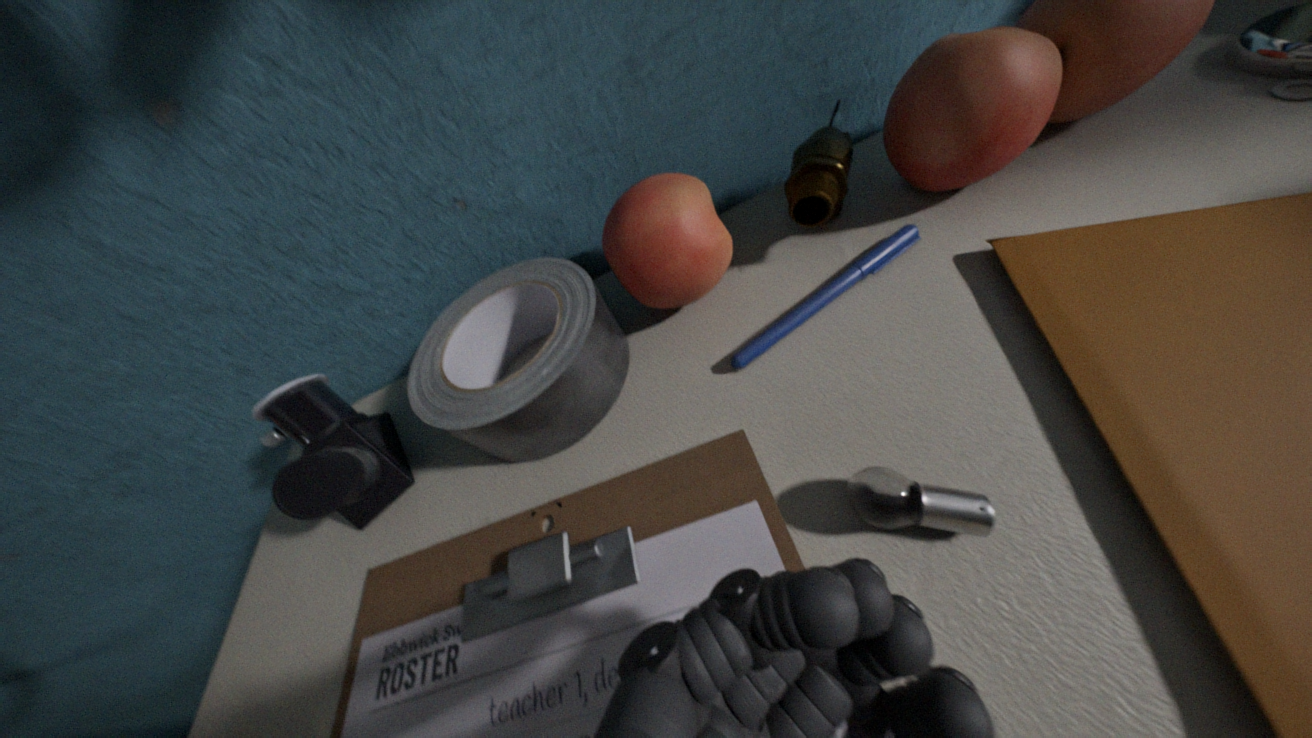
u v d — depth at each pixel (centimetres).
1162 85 22.4
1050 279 16.8
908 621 7.9
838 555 14.3
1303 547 10.3
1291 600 9.9
